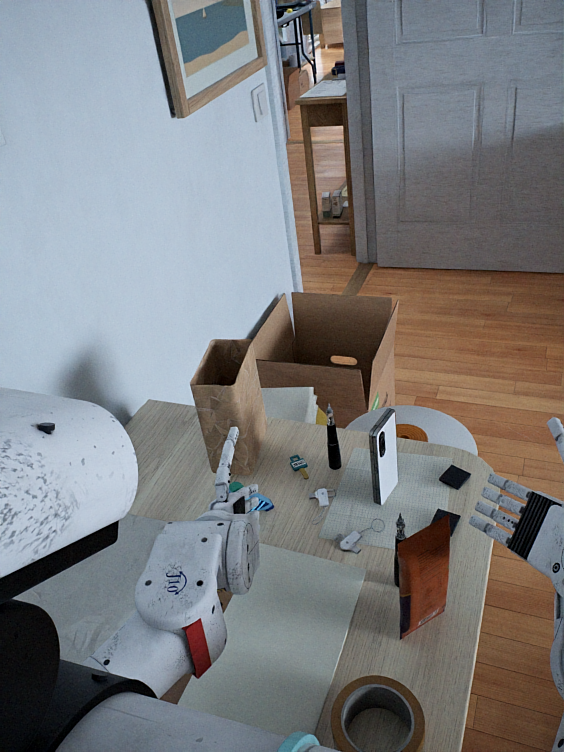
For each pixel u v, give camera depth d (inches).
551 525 25.56
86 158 48.08
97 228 50.03
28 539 6.46
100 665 24.13
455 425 63.38
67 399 8.28
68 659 35.48
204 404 42.25
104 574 39.83
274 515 42.08
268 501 42.29
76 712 8.03
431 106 109.86
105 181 50.34
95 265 50.25
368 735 30.53
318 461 45.59
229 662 34.23
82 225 48.42
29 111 42.53
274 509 42.49
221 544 27.98
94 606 38.05
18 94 41.51
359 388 70.68
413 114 111.60
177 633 25.14
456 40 102.80
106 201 50.69
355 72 112.45
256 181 75.36
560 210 112.22
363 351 85.29
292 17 231.02
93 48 47.50
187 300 63.64
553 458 82.31
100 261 50.75
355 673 33.02
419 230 123.03
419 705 29.49
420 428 62.17
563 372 95.81
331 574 37.78
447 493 41.70
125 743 7.76
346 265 133.51
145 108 54.12
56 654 7.62
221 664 34.20
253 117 72.87
